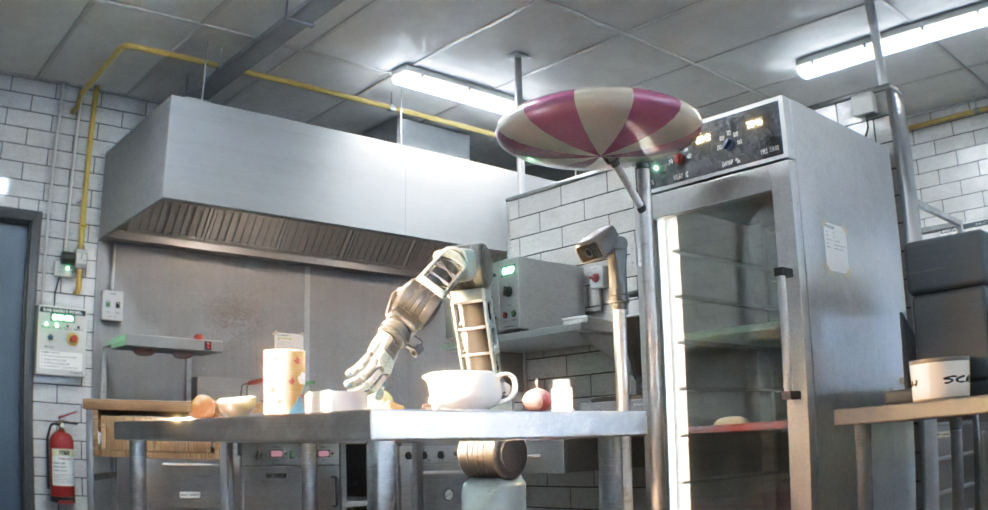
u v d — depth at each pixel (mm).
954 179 5629
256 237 5515
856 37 4691
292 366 1593
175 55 4431
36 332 4546
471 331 2254
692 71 5195
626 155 2636
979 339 2263
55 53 4465
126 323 4989
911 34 4467
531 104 2426
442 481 5403
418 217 5191
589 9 4408
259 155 4547
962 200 5575
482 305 2263
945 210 5664
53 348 4581
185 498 4297
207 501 4376
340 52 4807
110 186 4863
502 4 4339
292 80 4910
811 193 2703
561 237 4455
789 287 2596
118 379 4901
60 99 4841
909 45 4530
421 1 4274
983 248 2286
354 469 5564
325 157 4821
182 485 4299
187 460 4343
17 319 4601
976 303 2281
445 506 5387
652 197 3017
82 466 4667
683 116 2461
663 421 2903
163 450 2789
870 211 2982
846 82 5335
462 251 2132
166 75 4936
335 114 5732
